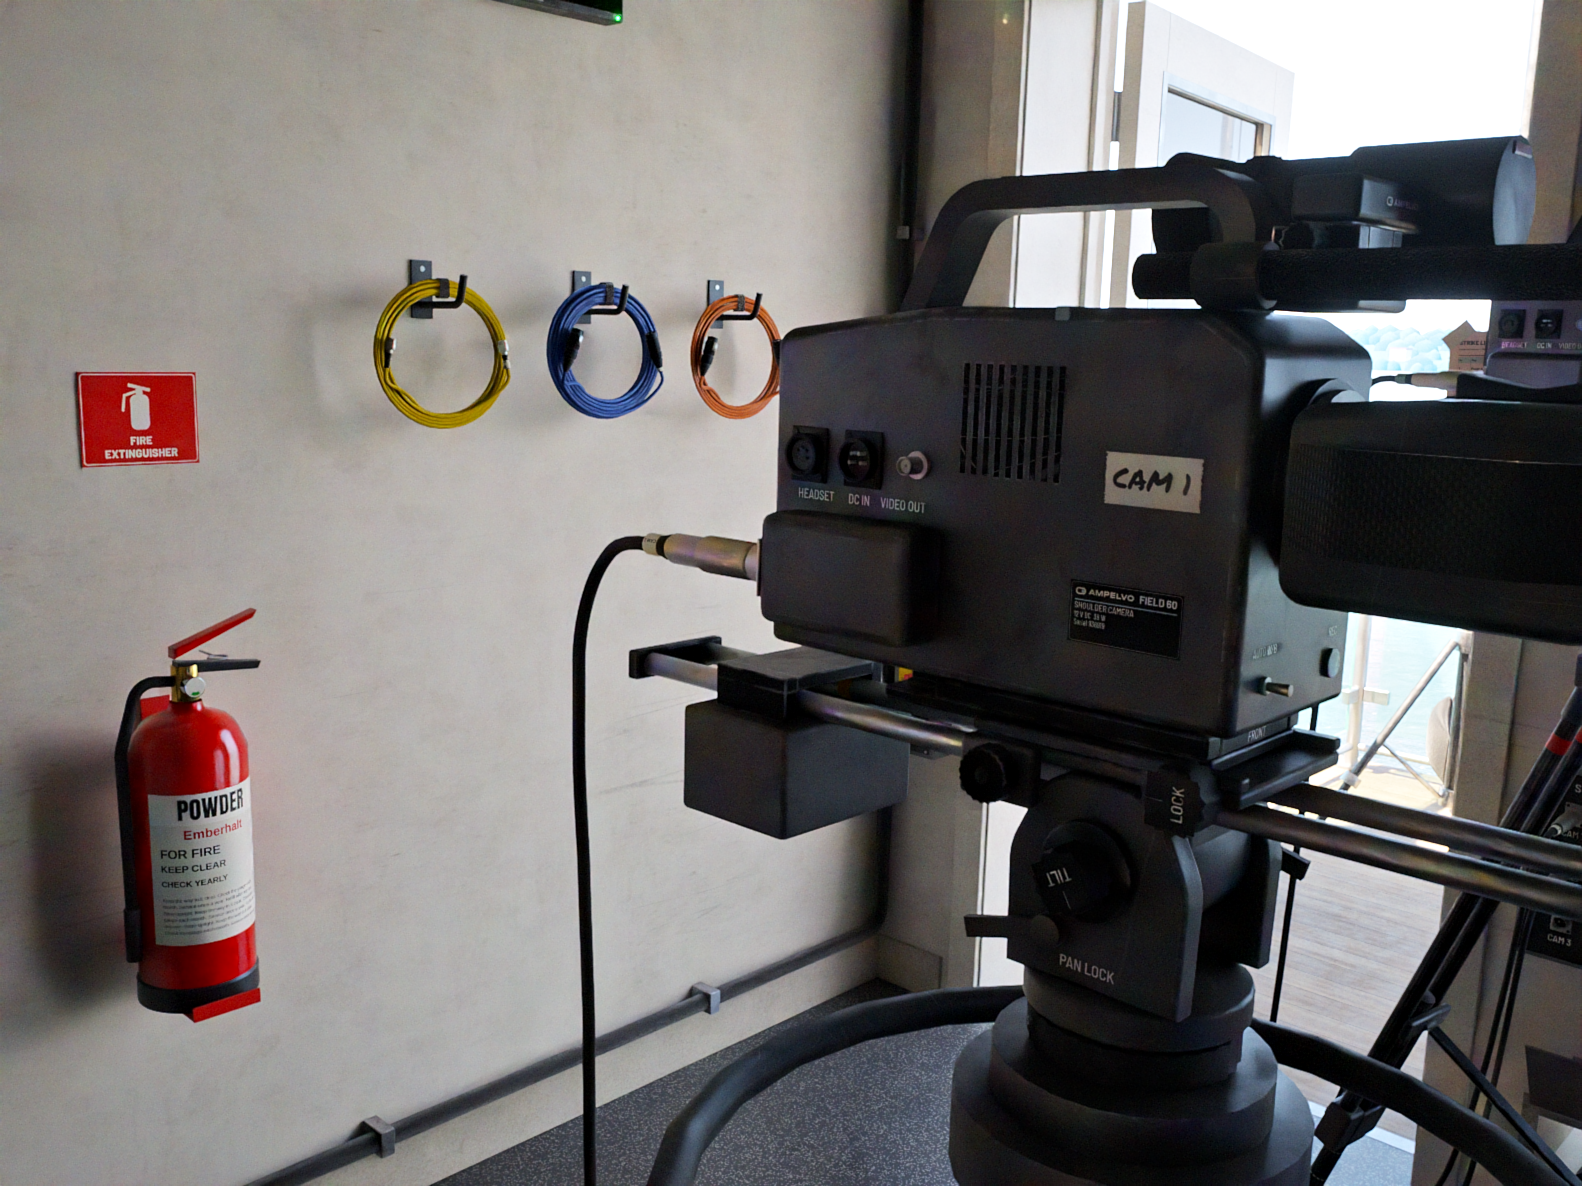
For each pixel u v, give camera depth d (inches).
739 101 99.96
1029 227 108.27
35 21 67.24
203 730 71.78
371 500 83.51
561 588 94.56
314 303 79.26
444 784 90.00
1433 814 26.42
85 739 73.53
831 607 29.61
